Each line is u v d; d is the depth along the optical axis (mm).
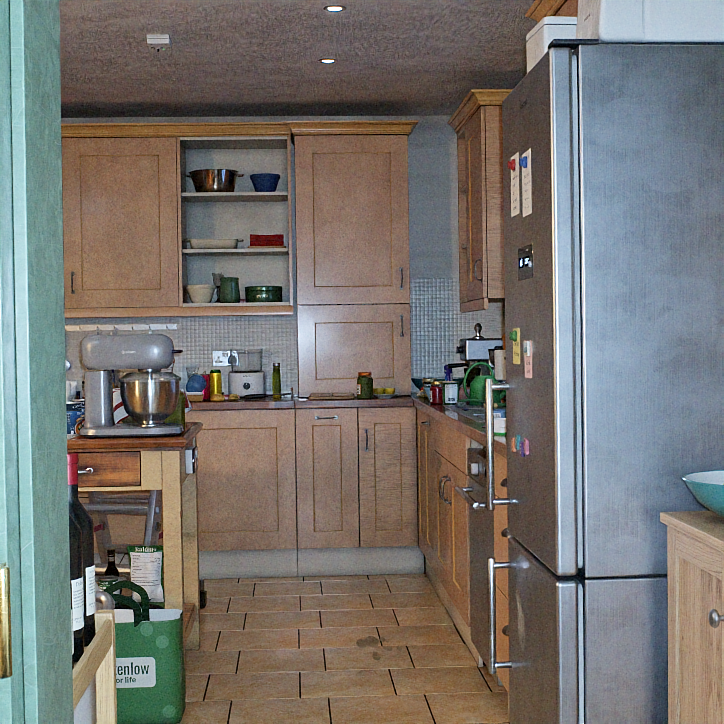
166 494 4084
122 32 4805
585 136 2582
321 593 5795
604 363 2594
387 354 6403
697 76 2593
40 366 1152
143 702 3813
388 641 4851
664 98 2590
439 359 6771
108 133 6299
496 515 3772
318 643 4840
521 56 5332
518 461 3011
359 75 5676
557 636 2604
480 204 5664
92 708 3486
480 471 4109
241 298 6689
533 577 2843
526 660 2944
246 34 4873
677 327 2602
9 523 1015
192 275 6671
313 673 4407
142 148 6325
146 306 6343
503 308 6785
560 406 2591
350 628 5082
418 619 5226
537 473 2778
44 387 1169
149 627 3810
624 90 2585
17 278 1047
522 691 3002
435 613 5334
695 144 2596
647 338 2598
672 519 2458
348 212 6376
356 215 6379
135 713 3812
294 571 6190
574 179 2594
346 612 5379
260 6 4463
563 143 2579
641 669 2613
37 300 1143
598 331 2592
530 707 2901
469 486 4401
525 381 2904
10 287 1034
